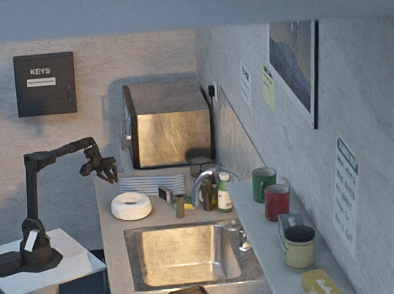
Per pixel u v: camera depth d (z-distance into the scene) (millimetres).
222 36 4367
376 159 2333
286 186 3031
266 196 3001
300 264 2705
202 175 3717
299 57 2948
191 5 1555
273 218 3011
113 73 5264
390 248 2281
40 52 5158
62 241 4111
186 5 1554
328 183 2794
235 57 4093
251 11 1574
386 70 2199
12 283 3783
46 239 3952
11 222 5495
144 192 4386
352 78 2468
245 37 3834
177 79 5332
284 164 3347
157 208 4240
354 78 2451
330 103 2697
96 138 5387
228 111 4329
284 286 2645
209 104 4939
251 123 3874
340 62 2562
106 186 4476
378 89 2270
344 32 2499
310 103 2868
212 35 4645
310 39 2798
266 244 2879
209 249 4102
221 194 4145
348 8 1597
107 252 3873
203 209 4215
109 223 4117
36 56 5118
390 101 2192
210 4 1559
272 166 3548
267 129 3577
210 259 4117
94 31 1546
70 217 5539
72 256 3983
